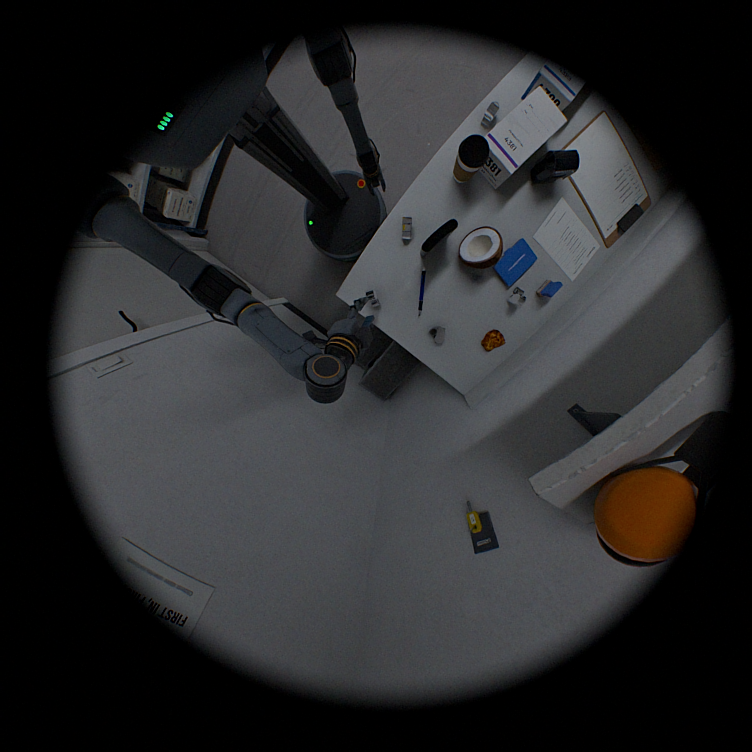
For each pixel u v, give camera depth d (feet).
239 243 3.953
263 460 1.767
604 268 1.240
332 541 1.593
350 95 0.898
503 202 1.198
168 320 2.150
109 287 1.625
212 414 1.701
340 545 1.605
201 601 0.694
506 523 0.972
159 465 1.079
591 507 0.531
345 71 0.698
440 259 1.467
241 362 2.433
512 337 1.721
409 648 0.759
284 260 4.138
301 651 0.776
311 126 2.701
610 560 0.472
